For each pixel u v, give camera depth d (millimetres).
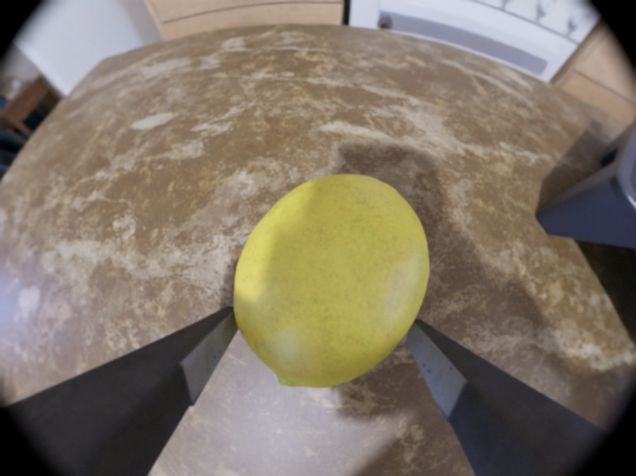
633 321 99
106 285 129
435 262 131
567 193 118
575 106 211
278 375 71
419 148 164
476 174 155
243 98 192
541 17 253
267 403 105
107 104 220
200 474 85
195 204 150
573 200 105
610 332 100
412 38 247
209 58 234
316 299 58
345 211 67
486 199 147
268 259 67
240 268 76
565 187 152
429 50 234
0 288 125
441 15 305
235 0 343
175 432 95
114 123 199
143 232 144
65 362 105
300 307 59
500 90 205
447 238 137
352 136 168
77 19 257
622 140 129
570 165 163
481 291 123
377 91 191
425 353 70
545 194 149
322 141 167
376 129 171
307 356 60
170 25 386
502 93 203
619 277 115
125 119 199
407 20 366
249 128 175
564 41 268
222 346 74
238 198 151
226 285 130
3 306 118
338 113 179
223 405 103
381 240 64
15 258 138
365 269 61
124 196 157
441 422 95
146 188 158
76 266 135
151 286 129
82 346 111
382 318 60
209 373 62
